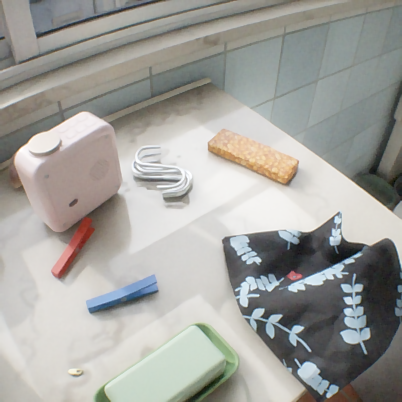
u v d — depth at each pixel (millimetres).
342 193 478
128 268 403
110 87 551
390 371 894
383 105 1228
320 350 307
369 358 289
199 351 305
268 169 485
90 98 541
